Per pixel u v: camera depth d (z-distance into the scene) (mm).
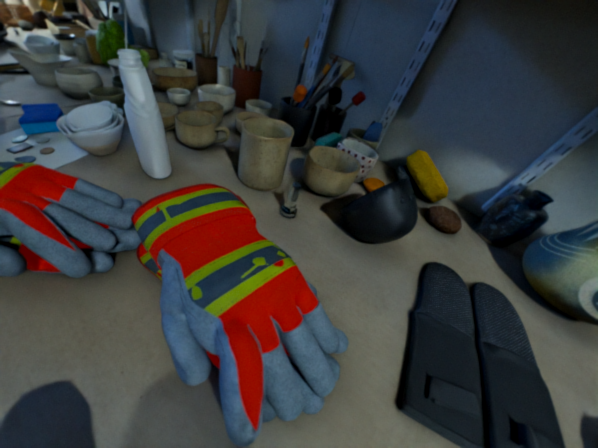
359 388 208
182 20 730
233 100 554
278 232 328
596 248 261
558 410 220
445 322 254
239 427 121
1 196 169
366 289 288
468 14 331
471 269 353
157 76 574
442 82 403
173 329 145
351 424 187
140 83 260
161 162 338
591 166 326
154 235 178
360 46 458
